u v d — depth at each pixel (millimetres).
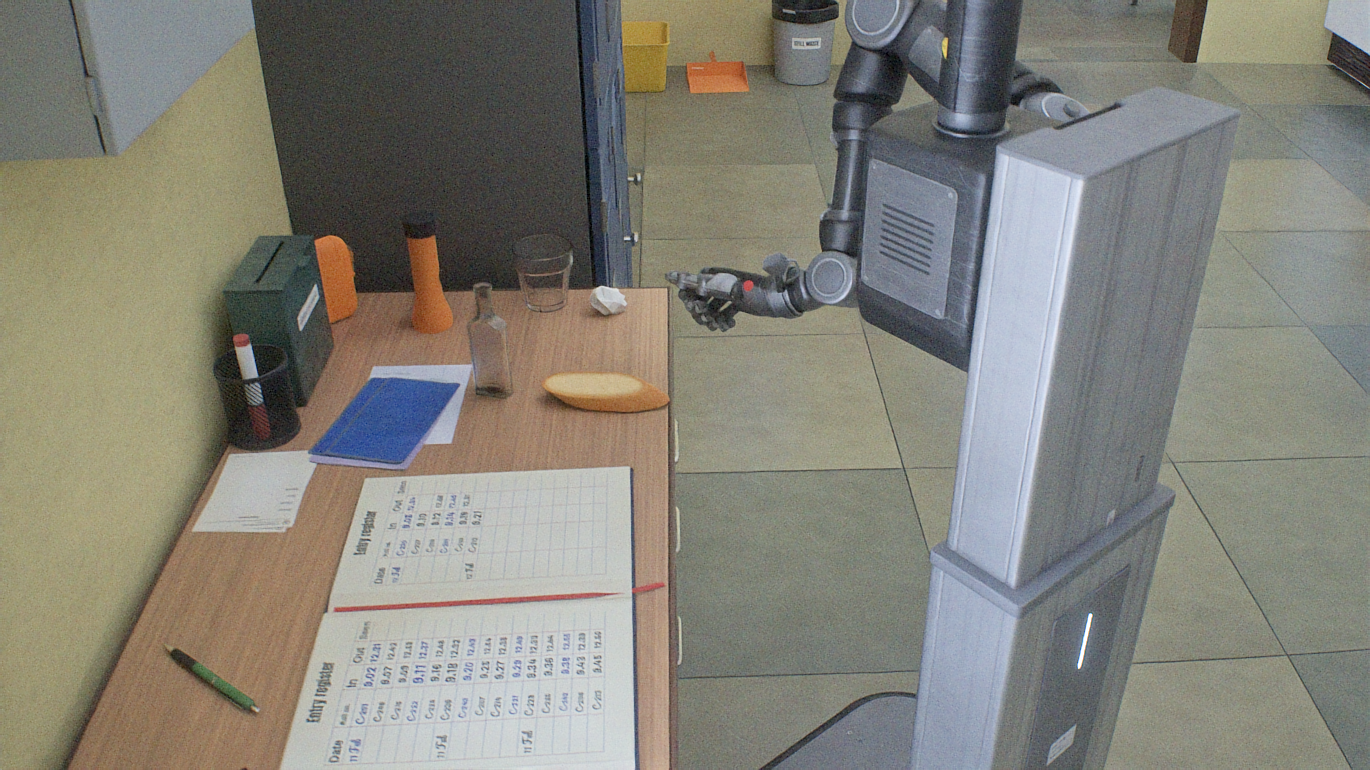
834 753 1655
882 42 1318
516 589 1175
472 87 1642
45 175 1032
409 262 1771
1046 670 1171
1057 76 5068
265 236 1508
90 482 1109
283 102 1639
